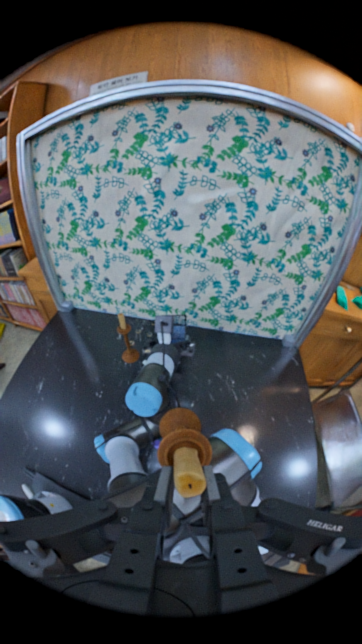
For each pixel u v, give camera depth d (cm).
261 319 63.8
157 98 21.3
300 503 24.5
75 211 46.2
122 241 52.4
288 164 28.4
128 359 59.0
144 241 51.5
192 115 24.6
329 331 80.6
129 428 30.2
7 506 8.1
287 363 60.2
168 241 50.4
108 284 65.1
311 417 44.3
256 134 25.3
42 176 36.7
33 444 34.3
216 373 57.5
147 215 45.7
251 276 53.1
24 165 29.9
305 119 16.5
